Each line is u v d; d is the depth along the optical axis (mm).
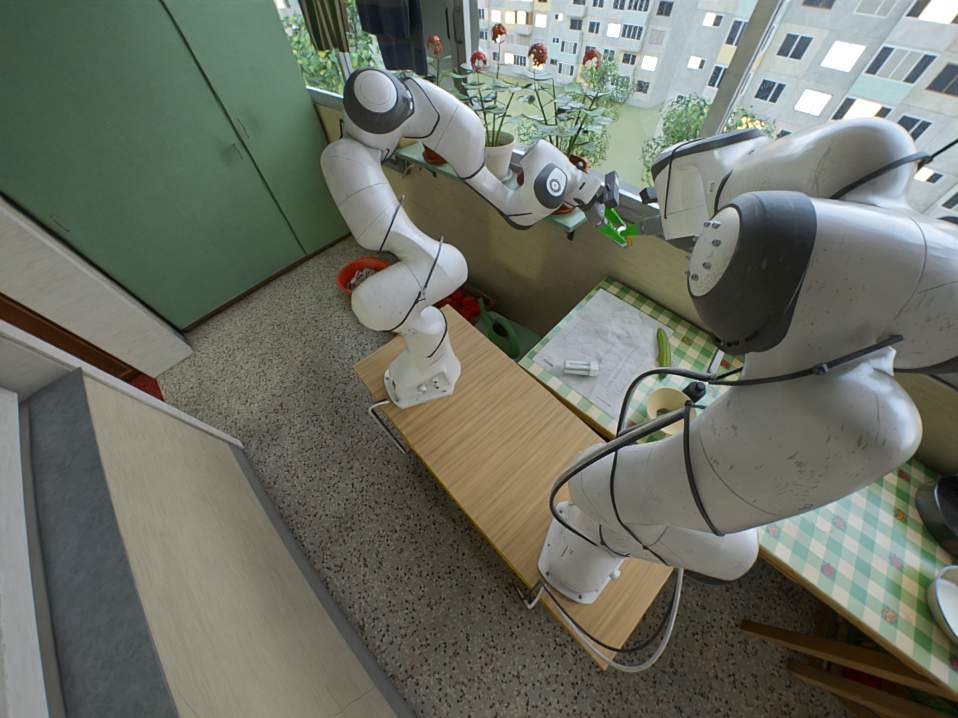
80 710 437
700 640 1109
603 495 365
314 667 813
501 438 797
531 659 1093
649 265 1028
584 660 1088
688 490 266
